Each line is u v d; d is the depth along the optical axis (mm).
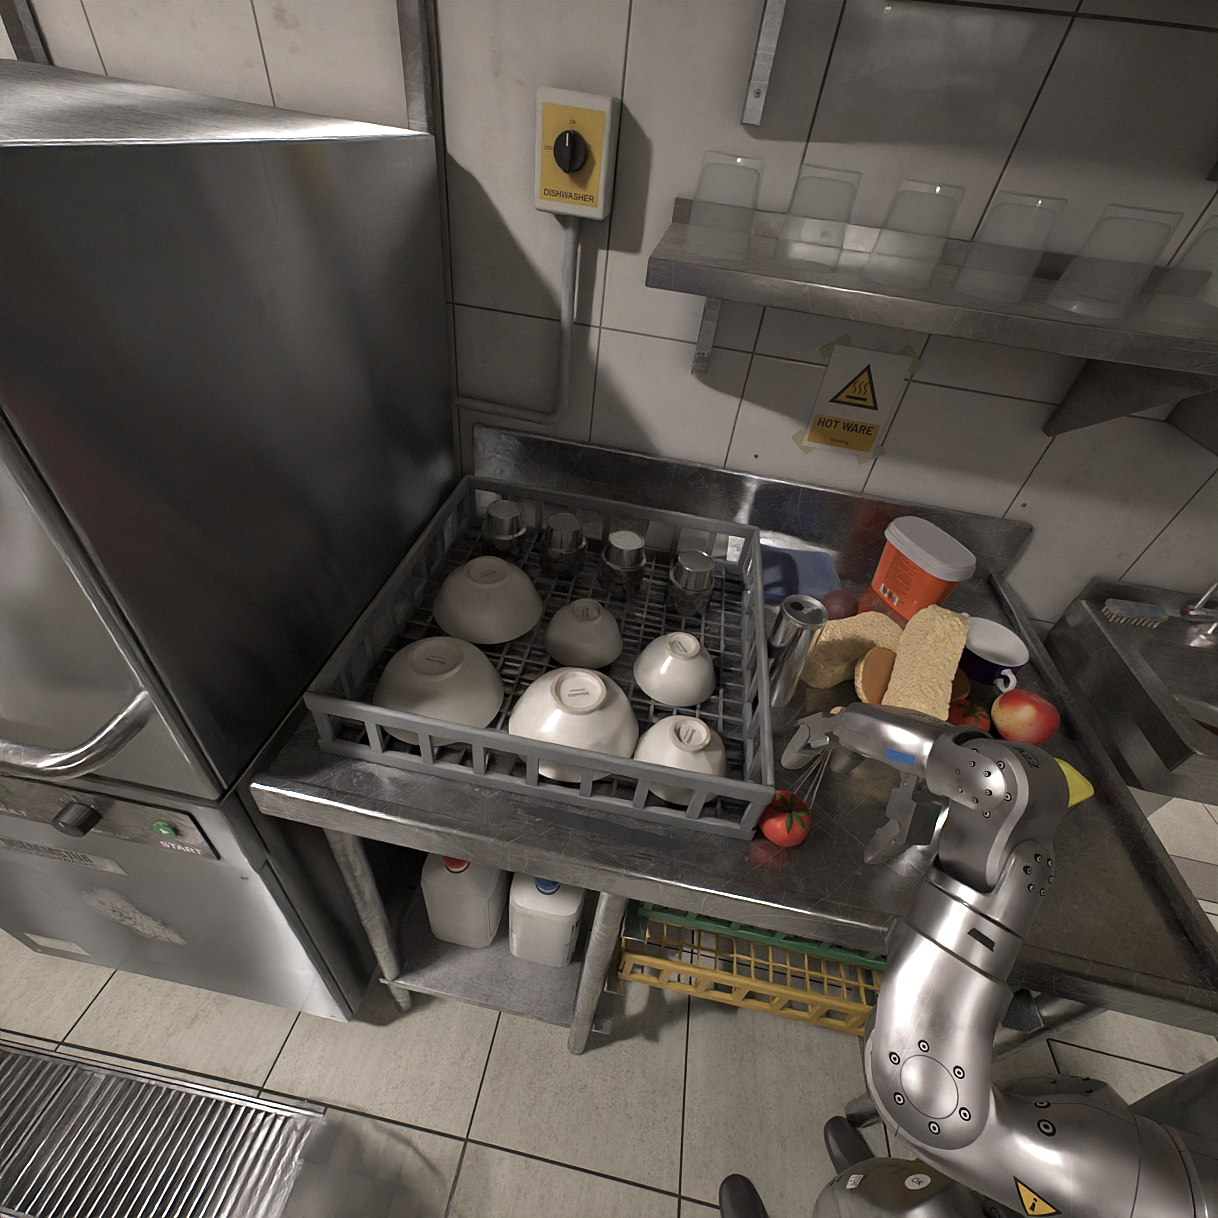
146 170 411
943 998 349
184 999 1196
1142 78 689
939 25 687
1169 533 1008
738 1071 1206
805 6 694
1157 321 647
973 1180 332
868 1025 387
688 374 976
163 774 589
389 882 1169
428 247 830
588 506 983
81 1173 1017
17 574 426
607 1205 1042
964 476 1004
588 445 1071
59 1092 1080
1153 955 603
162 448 462
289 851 766
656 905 1439
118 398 419
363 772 658
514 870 624
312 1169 1036
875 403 953
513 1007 1076
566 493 977
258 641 625
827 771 730
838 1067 1231
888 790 718
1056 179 752
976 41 690
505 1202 1031
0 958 1220
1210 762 837
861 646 847
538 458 1102
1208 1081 407
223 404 515
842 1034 1276
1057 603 1126
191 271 459
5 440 356
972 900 362
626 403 1025
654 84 757
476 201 871
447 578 843
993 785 370
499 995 1088
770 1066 1218
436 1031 1199
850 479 1042
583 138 748
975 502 1029
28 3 821
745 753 718
